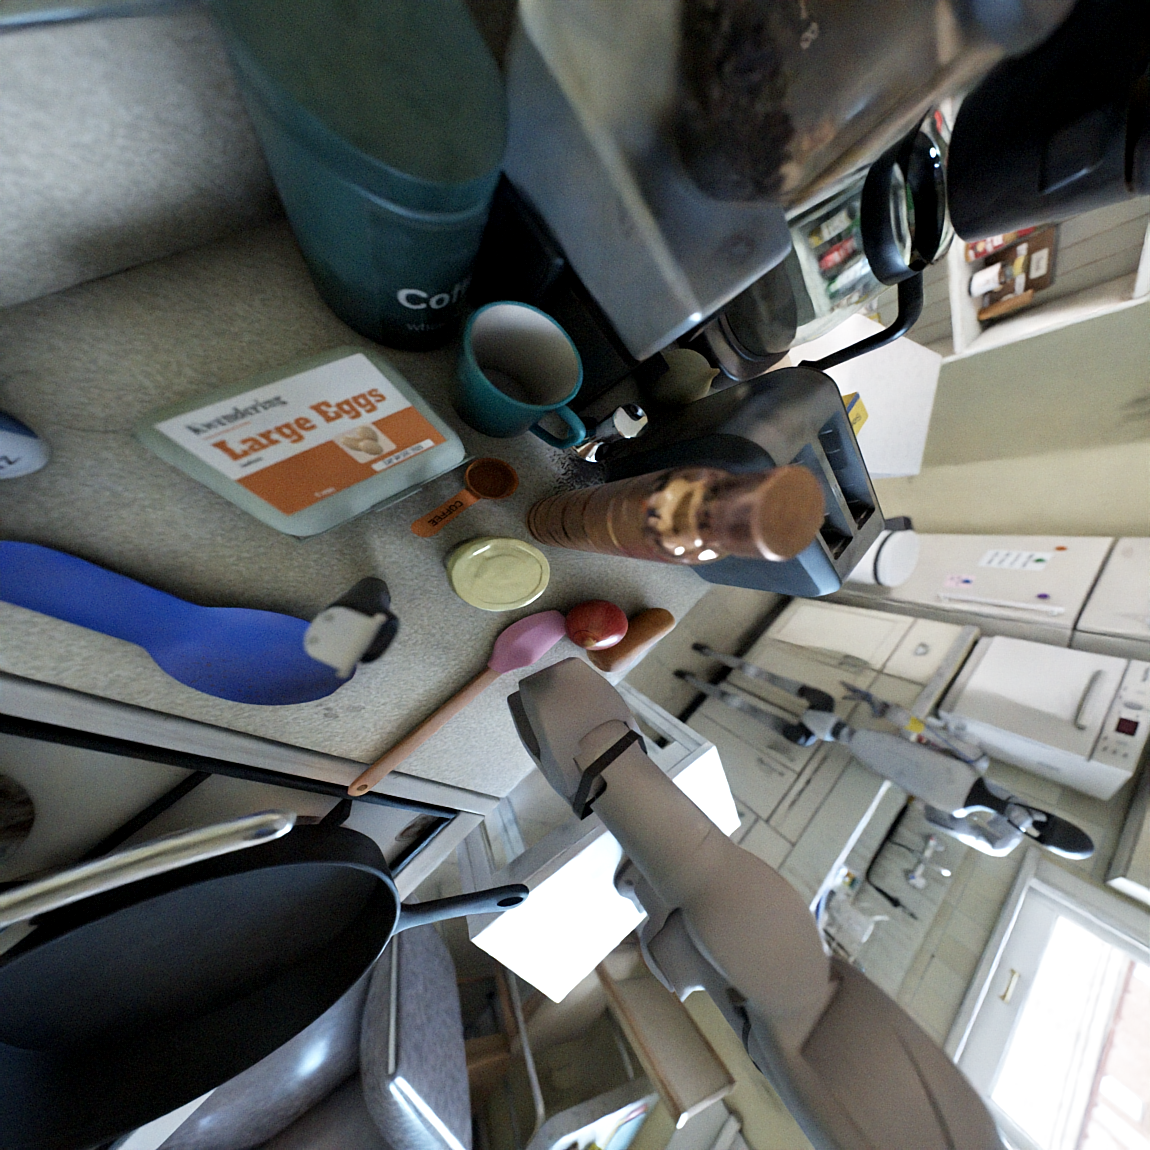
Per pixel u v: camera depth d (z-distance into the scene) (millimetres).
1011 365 1192
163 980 247
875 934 1269
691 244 163
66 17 109
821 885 1115
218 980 265
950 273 924
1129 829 1103
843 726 1247
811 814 1278
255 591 239
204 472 168
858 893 1369
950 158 203
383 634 166
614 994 1172
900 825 1457
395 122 120
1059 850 806
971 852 1320
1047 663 1289
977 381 1279
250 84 110
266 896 270
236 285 204
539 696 258
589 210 159
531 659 351
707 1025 1325
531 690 260
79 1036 230
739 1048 1246
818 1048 152
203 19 126
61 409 183
